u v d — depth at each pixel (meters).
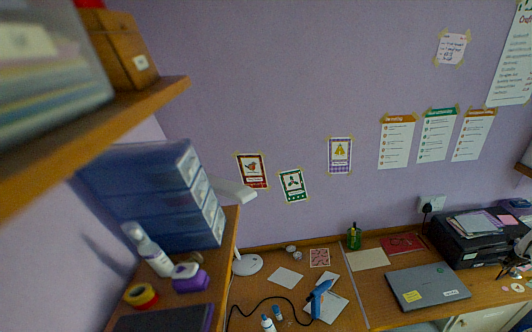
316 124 0.905
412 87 0.884
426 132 1.014
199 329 0.429
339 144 0.973
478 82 0.918
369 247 1.295
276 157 0.960
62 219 0.423
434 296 1.024
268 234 1.221
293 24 0.702
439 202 1.263
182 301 0.494
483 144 1.111
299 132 0.912
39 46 0.226
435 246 1.266
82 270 0.443
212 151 0.896
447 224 1.175
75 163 0.212
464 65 0.868
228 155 0.918
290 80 0.794
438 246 1.237
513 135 1.111
